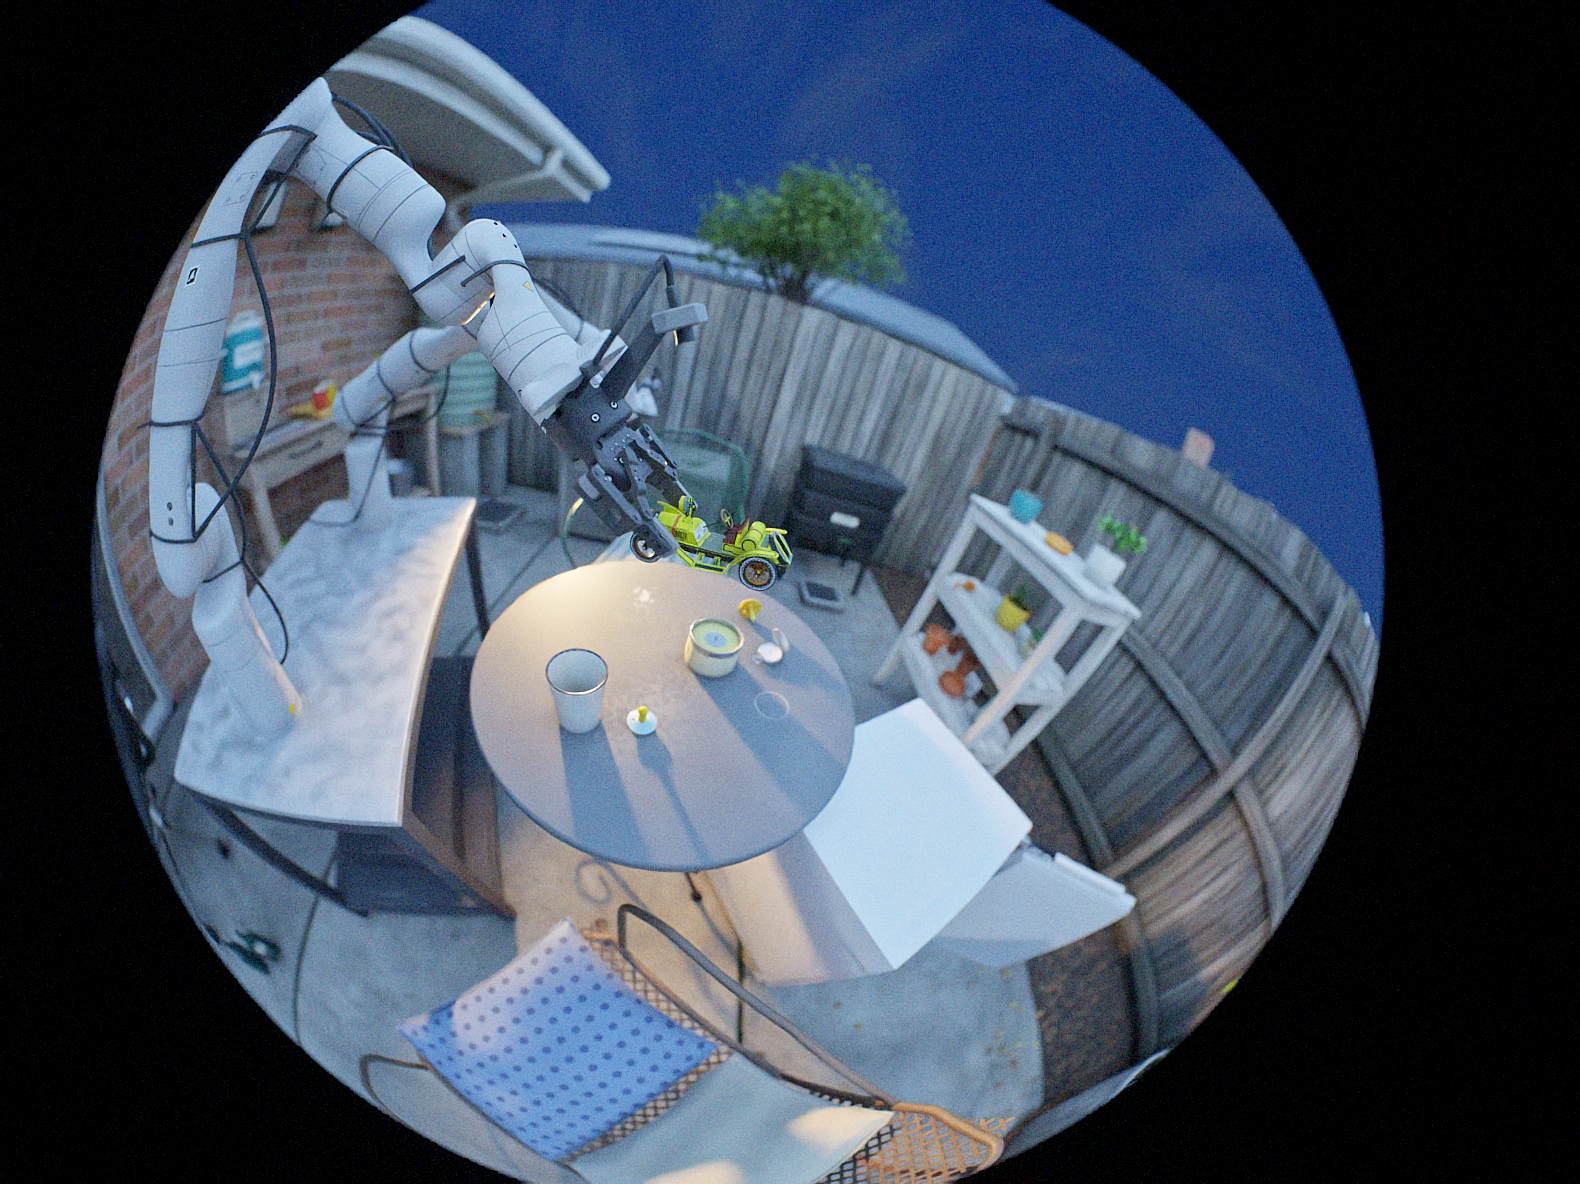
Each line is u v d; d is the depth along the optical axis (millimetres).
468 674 1047
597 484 287
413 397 1406
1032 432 1977
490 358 266
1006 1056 356
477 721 442
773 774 507
